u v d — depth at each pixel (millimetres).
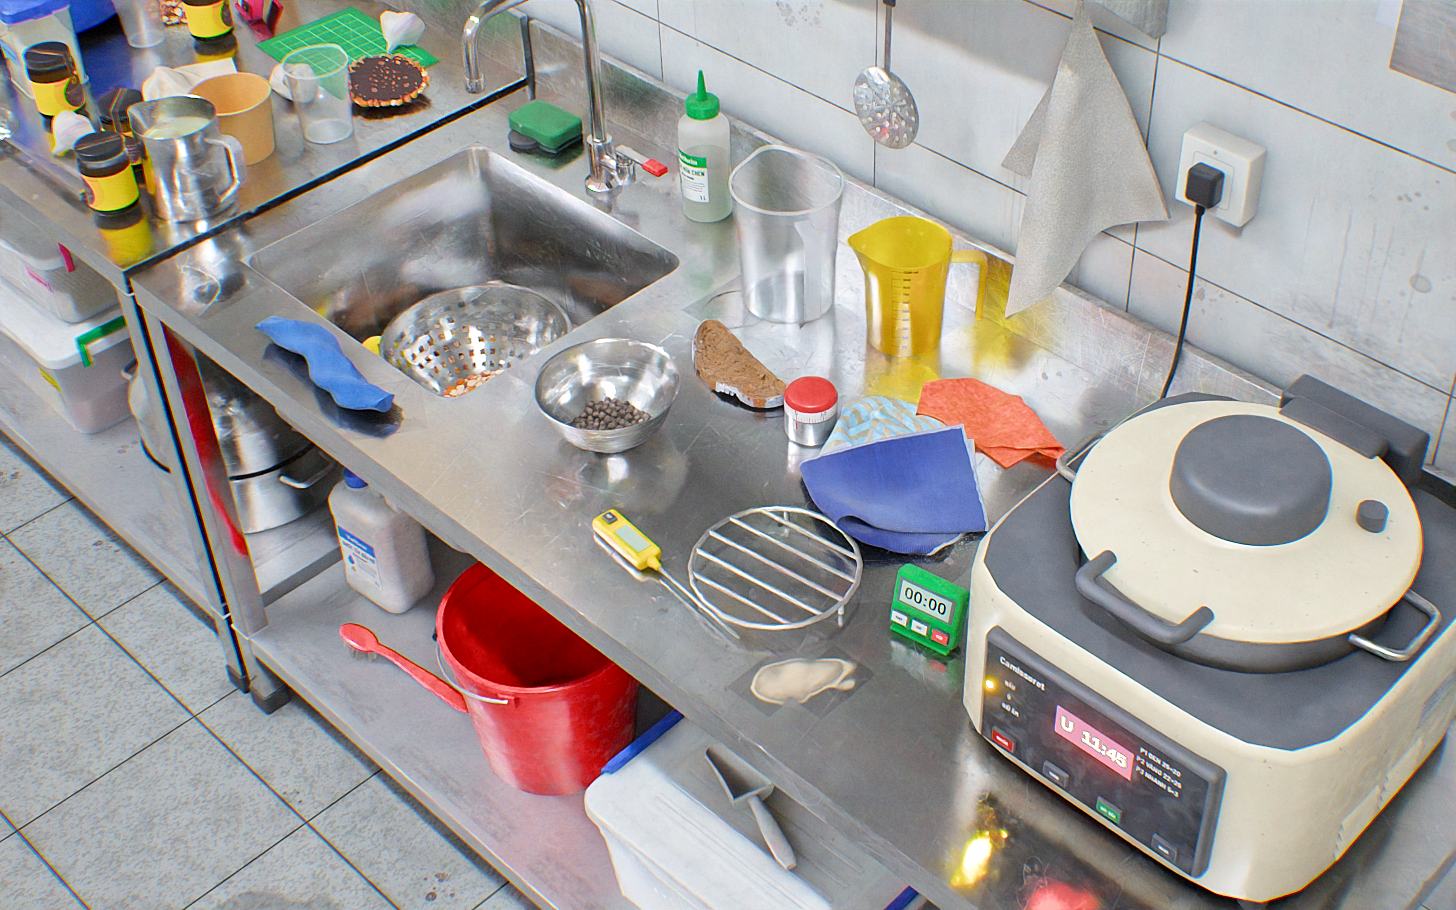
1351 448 1739
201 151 2493
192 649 3044
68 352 3070
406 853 2727
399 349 2585
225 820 2777
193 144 2479
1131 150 2054
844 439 2145
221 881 2692
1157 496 1677
